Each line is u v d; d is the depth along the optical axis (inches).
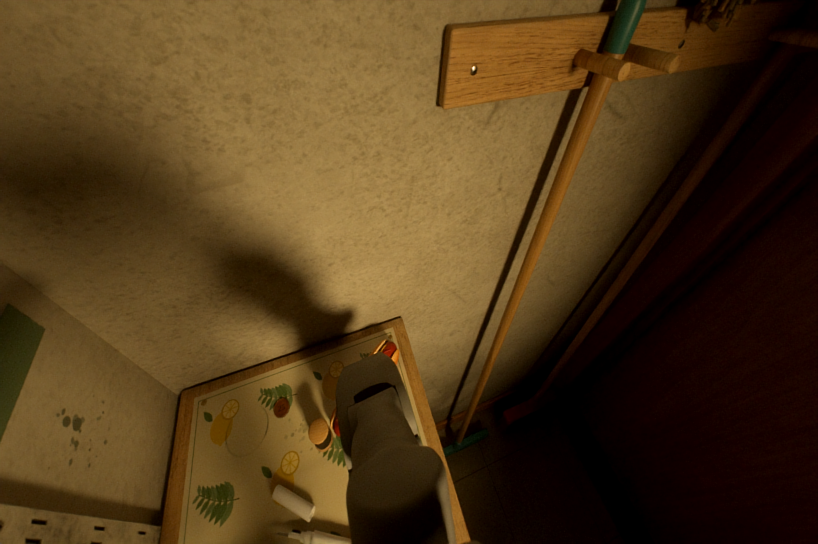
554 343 41.10
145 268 12.21
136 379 15.31
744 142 22.38
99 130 8.83
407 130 12.39
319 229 14.08
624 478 43.81
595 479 45.33
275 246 13.81
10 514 8.72
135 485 13.99
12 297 10.30
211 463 15.92
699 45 14.26
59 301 11.81
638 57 12.23
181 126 9.49
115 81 8.27
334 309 18.49
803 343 23.93
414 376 19.07
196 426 16.91
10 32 7.07
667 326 33.92
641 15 11.13
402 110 11.75
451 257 19.34
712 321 29.64
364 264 16.79
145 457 14.92
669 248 28.23
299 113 10.48
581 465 46.33
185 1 7.76
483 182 15.95
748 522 29.81
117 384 14.05
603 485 44.92
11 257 10.19
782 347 25.15
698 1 13.38
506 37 10.71
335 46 9.58
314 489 15.43
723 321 28.77
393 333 20.74
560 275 27.22
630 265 26.28
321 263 15.56
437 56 10.90
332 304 18.10
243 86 9.39
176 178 10.43
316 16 8.91
